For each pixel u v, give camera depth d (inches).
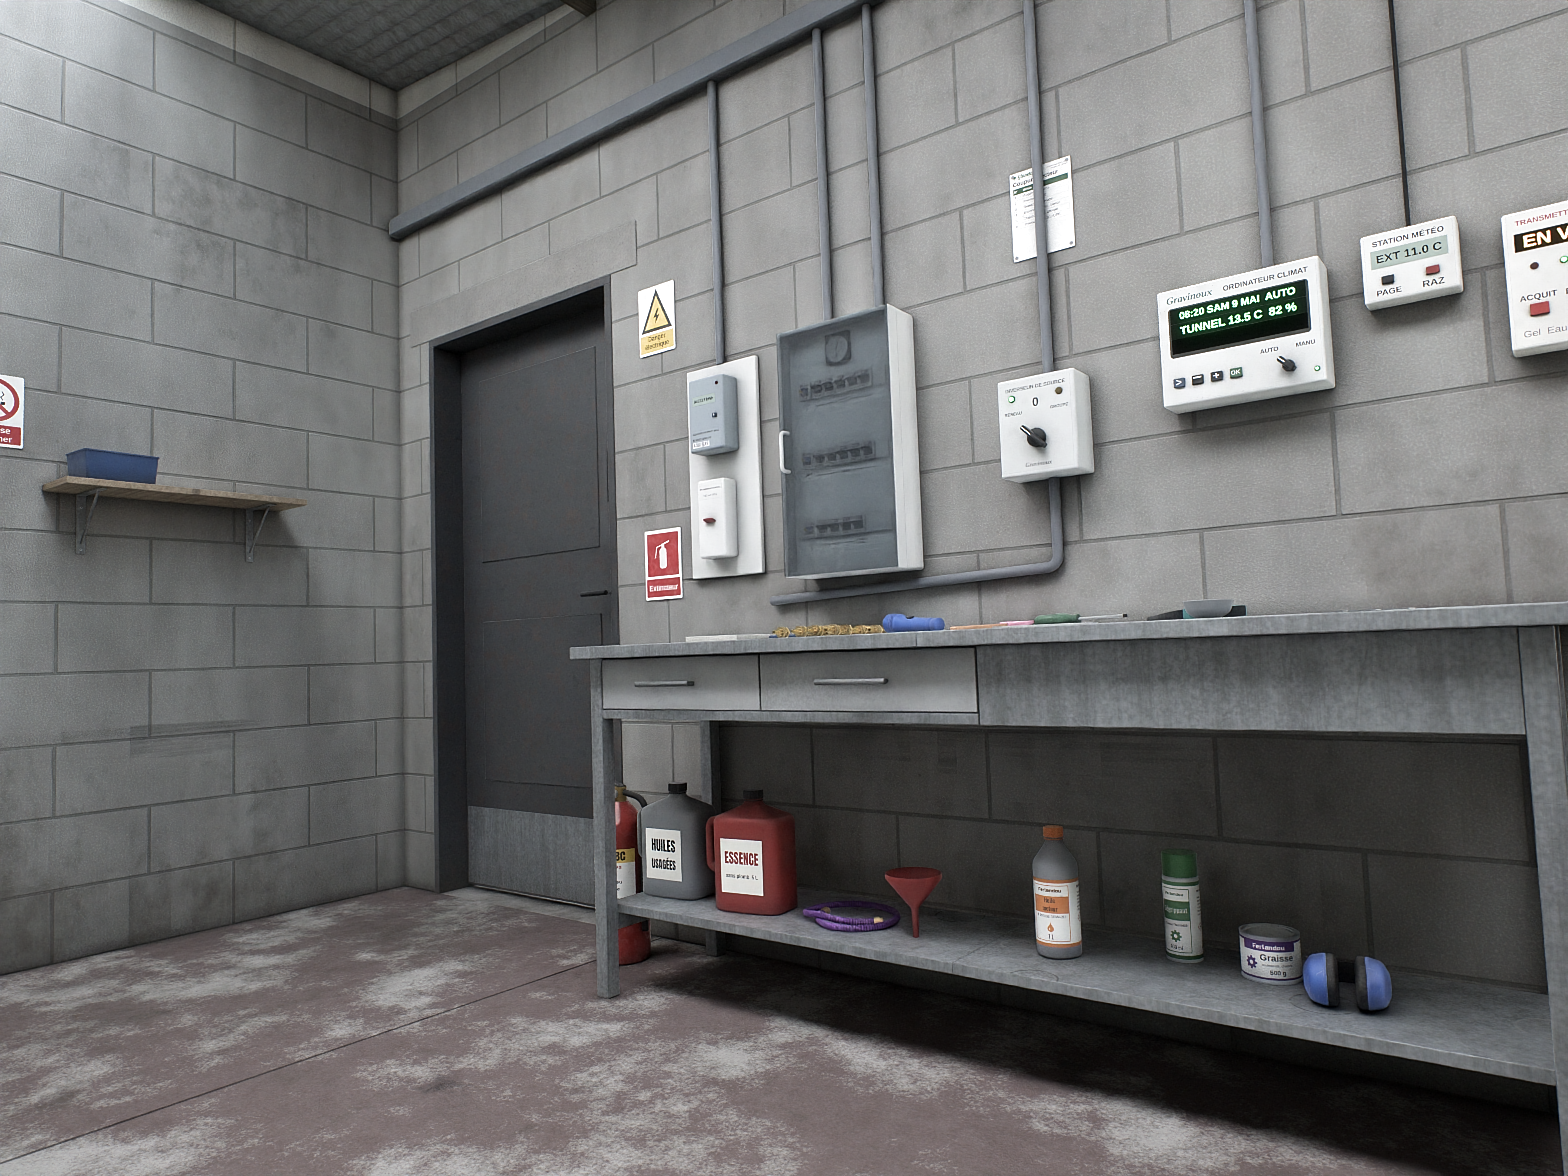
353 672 147.97
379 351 154.84
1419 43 75.19
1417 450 74.42
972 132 97.69
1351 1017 64.01
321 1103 77.10
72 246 123.57
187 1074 83.56
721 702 91.08
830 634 84.85
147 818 125.62
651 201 124.41
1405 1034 61.02
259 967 112.99
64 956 117.87
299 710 141.38
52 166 122.50
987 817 94.39
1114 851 87.06
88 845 120.52
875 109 104.65
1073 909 77.97
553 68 136.80
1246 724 64.20
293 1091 79.47
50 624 119.07
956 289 98.20
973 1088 75.76
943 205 99.38
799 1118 71.87
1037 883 78.91
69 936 118.39
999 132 95.94
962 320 97.69
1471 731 57.00
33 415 119.20
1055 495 90.32
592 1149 68.38
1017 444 89.73
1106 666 69.81
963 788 96.00
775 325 111.82
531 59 139.77
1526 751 69.91
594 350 136.40
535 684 141.61
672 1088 77.59
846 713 82.81
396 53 149.88
